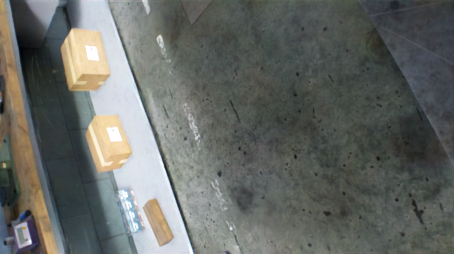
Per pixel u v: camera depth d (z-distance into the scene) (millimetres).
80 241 2000
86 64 2134
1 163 1425
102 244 2077
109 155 1996
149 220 1915
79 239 2001
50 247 1229
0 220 1751
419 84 340
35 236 1272
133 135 2085
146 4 2184
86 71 2116
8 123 1490
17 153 1404
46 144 2139
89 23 2410
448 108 322
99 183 2251
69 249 1937
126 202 2076
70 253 1929
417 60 340
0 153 1619
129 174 2160
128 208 2065
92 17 2368
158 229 1855
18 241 1259
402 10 345
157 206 1921
